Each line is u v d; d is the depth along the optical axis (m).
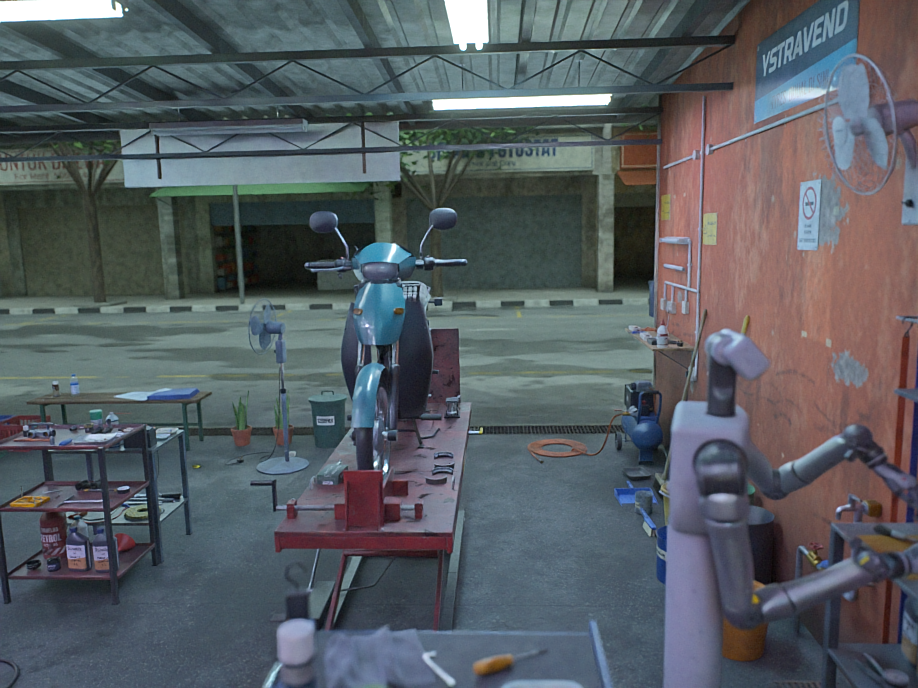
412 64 5.079
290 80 5.439
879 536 2.123
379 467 3.103
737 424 1.763
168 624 3.439
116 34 4.256
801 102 3.260
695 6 3.881
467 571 3.914
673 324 5.690
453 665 1.578
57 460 6.062
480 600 3.602
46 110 4.427
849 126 2.228
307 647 1.323
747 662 3.041
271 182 6.271
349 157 6.203
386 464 3.187
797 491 3.364
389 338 3.129
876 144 2.199
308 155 6.219
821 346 3.096
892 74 2.517
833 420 2.993
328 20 4.167
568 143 6.026
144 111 6.343
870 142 2.234
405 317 3.303
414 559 4.072
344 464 3.550
